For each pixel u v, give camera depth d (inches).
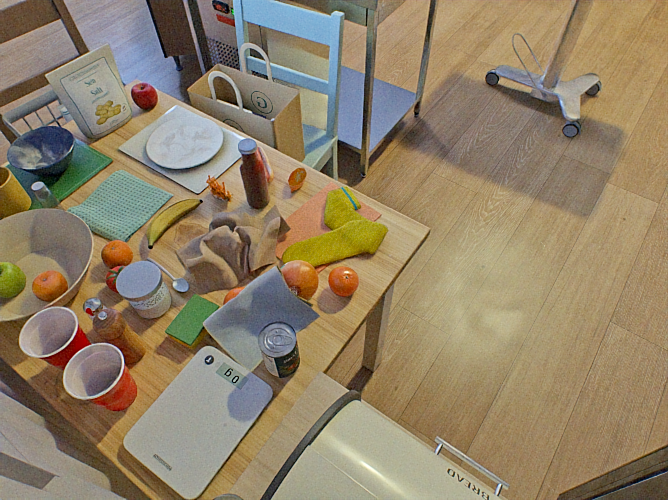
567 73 105.36
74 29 64.20
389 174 87.88
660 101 99.38
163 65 108.66
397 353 67.42
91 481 29.28
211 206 44.76
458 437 60.71
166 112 52.47
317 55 93.31
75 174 47.04
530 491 57.03
